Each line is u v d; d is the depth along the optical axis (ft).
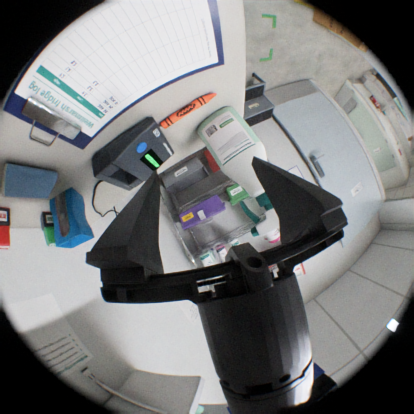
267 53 2.331
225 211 4.647
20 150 0.193
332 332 1.688
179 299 0.211
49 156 0.373
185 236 4.375
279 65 2.882
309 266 3.965
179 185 4.731
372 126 3.632
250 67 2.909
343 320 1.748
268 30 1.395
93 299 0.903
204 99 0.610
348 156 3.378
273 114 4.231
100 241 0.184
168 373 0.836
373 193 2.962
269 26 1.235
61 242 0.551
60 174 0.517
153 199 0.318
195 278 0.234
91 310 0.797
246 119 3.896
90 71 0.209
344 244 3.398
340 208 0.232
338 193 3.557
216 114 0.781
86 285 0.929
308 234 0.262
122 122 0.538
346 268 3.547
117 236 0.192
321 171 3.693
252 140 0.725
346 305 2.156
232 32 0.262
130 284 0.221
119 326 0.943
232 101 0.748
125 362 0.620
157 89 0.460
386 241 2.305
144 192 0.285
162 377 0.515
